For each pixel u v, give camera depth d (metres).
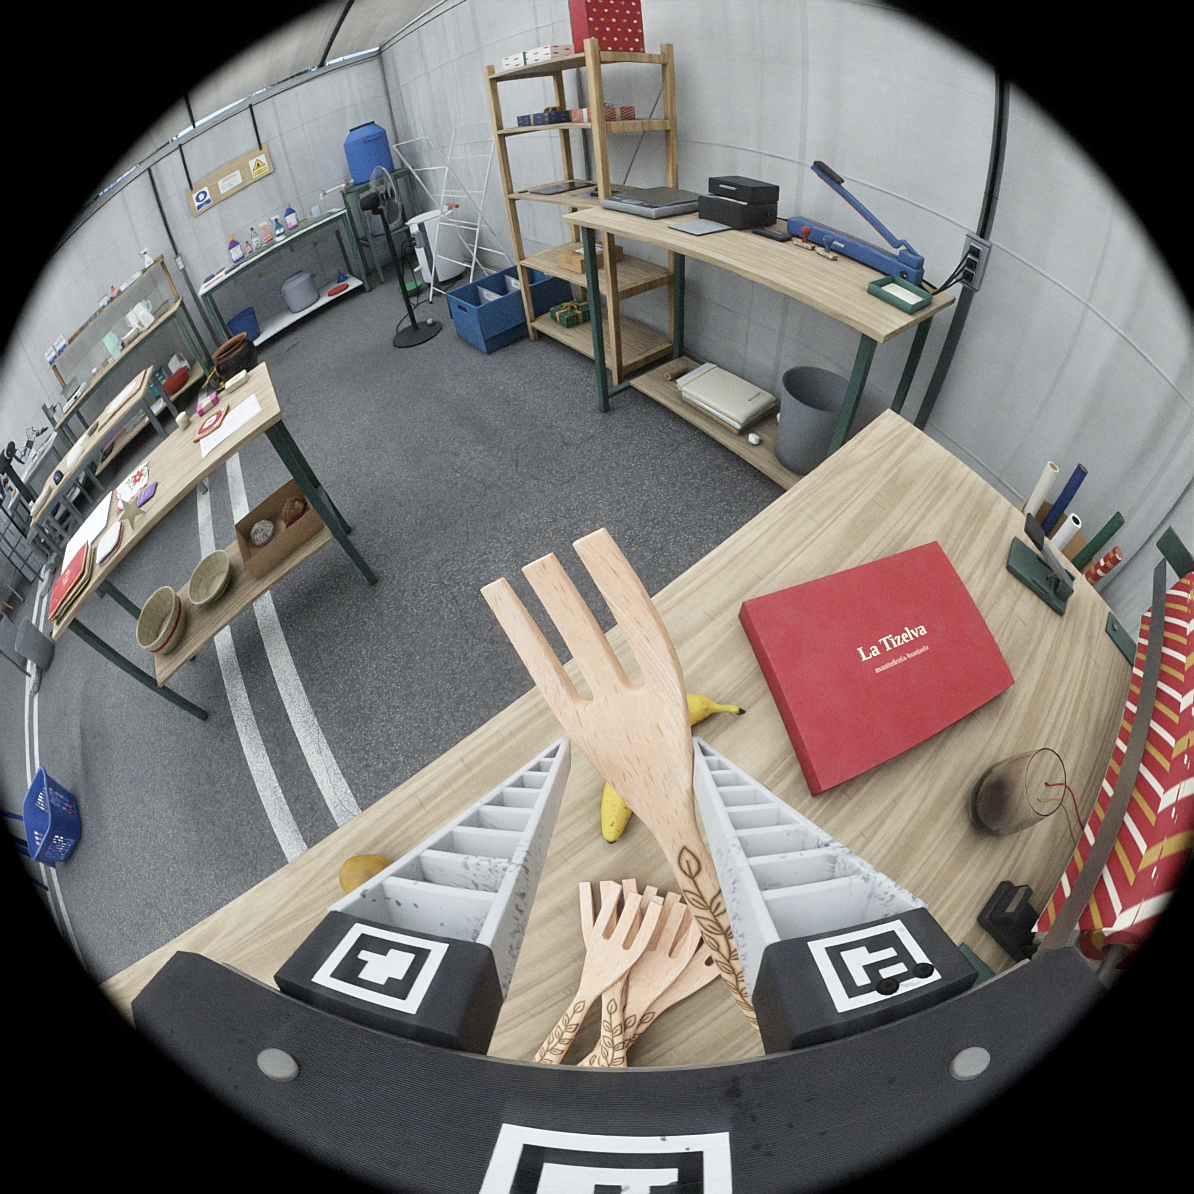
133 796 1.179
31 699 1.397
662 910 0.374
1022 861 0.337
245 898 0.372
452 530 1.761
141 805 1.164
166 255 2.015
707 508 1.735
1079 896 0.183
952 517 0.596
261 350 3.066
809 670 0.466
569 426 2.022
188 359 2.879
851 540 0.585
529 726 0.489
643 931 0.336
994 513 0.597
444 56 1.583
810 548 0.582
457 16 1.190
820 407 1.631
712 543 1.653
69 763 1.207
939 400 1.335
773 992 0.053
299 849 1.151
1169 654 0.258
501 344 2.426
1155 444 0.631
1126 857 0.167
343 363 2.608
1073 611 0.493
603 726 0.173
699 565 0.579
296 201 2.612
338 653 1.517
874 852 0.386
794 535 0.594
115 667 1.522
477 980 0.056
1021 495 1.227
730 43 0.809
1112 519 0.793
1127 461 0.764
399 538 1.763
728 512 1.720
